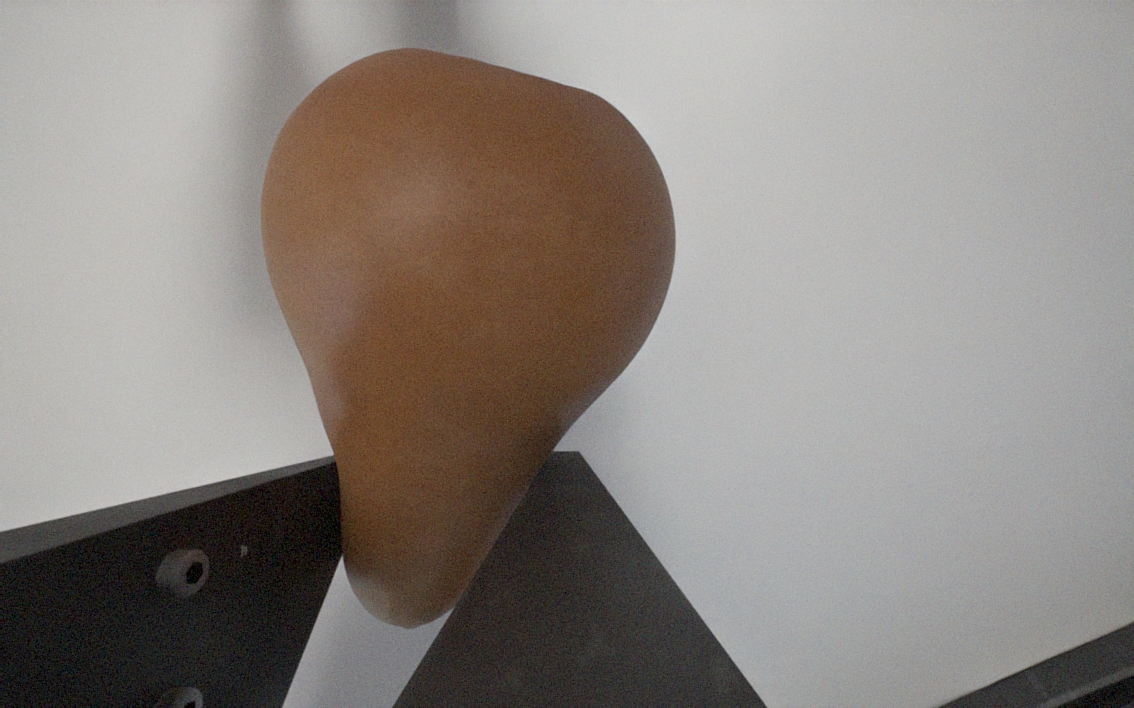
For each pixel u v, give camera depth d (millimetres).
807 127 174
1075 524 189
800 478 191
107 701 58
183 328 192
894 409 186
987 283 179
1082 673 185
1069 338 180
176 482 200
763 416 188
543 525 57
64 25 179
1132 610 192
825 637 199
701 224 180
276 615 89
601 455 192
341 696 210
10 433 200
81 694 55
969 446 186
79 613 55
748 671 202
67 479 202
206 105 180
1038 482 187
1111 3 165
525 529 55
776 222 178
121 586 60
